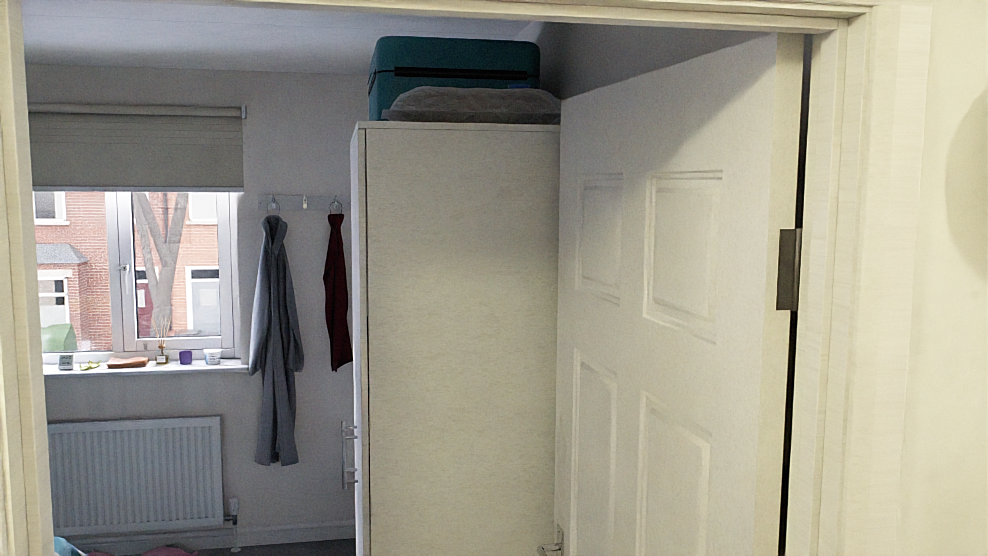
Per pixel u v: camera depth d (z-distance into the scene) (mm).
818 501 943
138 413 3933
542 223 1838
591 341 1591
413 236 1786
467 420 1859
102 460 3855
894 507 910
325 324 4053
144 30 2826
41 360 792
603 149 1505
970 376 925
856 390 889
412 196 1775
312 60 3500
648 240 1327
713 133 1097
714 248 1117
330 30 2800
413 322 1808
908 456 922
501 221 1819
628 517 1422
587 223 1609
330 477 4150
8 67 730
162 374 3933
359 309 1812
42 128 3688
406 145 1759
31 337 767
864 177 866
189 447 3931
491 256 1824
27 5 2433
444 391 1841
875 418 891
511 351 1860
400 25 2700
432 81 2122
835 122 890
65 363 3861
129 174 3779
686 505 1206
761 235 986
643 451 1366
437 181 1781
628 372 1408
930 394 918
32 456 773
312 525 4149
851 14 859
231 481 4057
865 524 906
